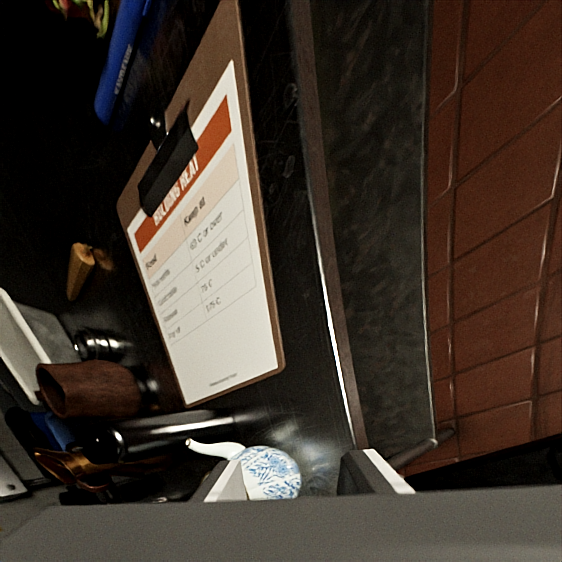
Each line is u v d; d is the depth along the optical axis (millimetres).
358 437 441
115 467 628
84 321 659
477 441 1040
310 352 415
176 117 386
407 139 710
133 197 465
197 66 366
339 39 722
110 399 589
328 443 461
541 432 949
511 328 889
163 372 594
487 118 800
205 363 519
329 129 769
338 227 820
